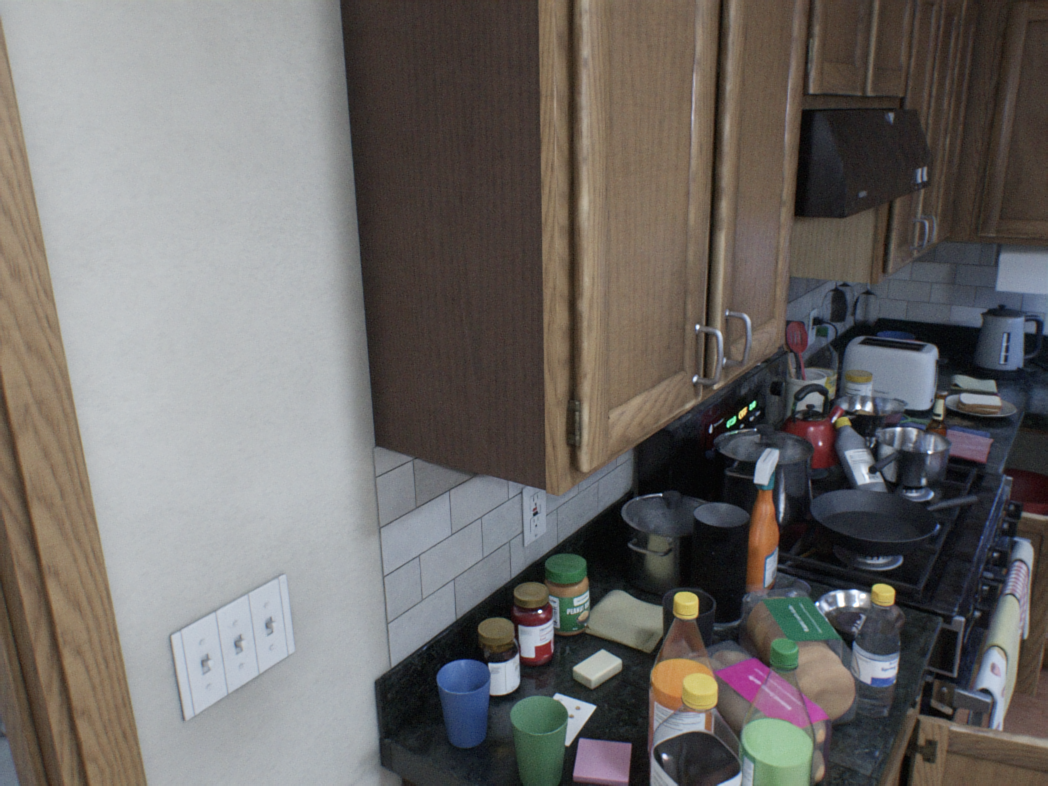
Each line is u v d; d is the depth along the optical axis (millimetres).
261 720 1084
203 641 982
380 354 1126
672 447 1801
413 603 1298
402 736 1285
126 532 888
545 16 856
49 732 860
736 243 1304
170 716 969
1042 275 2860
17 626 834
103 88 797
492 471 1067
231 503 993
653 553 1578
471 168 964
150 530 911
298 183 1001
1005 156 2735
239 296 958
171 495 925
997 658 1682
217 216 918
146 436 890
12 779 2476
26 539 803
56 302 792
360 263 1103
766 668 1242
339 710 1203
